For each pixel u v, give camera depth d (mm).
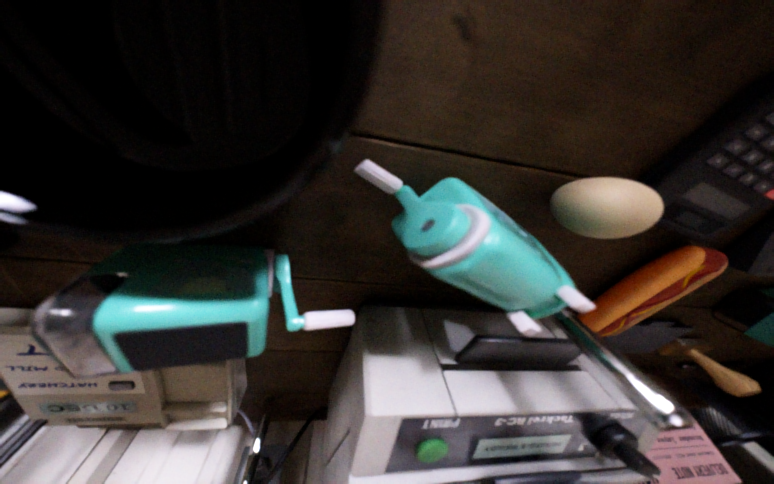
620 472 175
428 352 179
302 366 303
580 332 138
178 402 248
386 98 127
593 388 177
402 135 140
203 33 101
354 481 145
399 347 178
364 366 162
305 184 67
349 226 176
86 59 103
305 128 68
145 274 115
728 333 347
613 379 118
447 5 107
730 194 169
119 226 77
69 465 347
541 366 191
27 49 97
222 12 97
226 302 109
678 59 127
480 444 153
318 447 431
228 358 125
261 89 114
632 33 119
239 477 340
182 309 102
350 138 138
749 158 151
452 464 155
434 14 108
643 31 119
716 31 121
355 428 151
